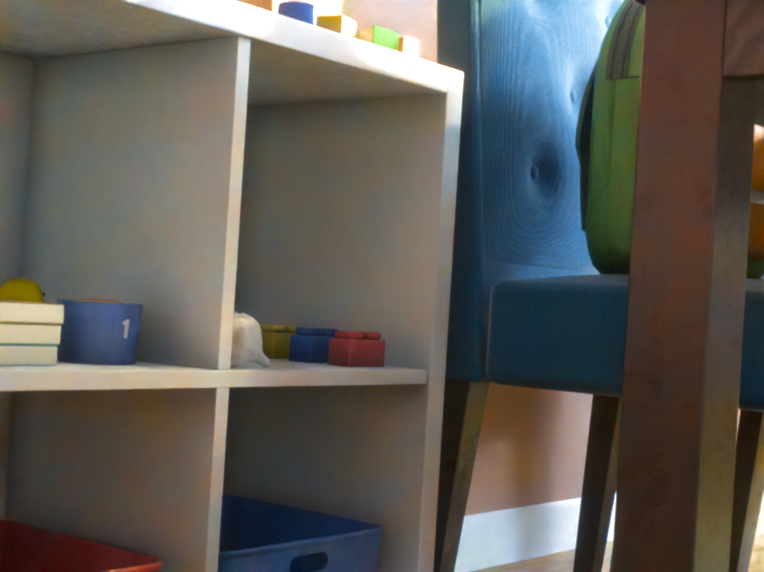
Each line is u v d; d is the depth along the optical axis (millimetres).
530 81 1546
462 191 1488
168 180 1243
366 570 1412
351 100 1533
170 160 1243
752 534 2218
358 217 1518
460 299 1483
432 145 1454
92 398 1299
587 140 1540
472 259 1477
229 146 1193
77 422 1313
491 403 2151
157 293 1246
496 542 2159
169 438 1226
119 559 1222
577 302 1390
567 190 1606
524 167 1533
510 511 2201
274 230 1602
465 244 1482
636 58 1456
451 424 1491
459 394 1486
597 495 1803
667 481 1068
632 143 1452
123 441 1267
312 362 1437
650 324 1085
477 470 2126
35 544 1302
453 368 1485
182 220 1228
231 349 1240
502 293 1449
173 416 1224
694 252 1063
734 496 2160
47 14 1151
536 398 2262
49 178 1360
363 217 1513
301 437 1558
